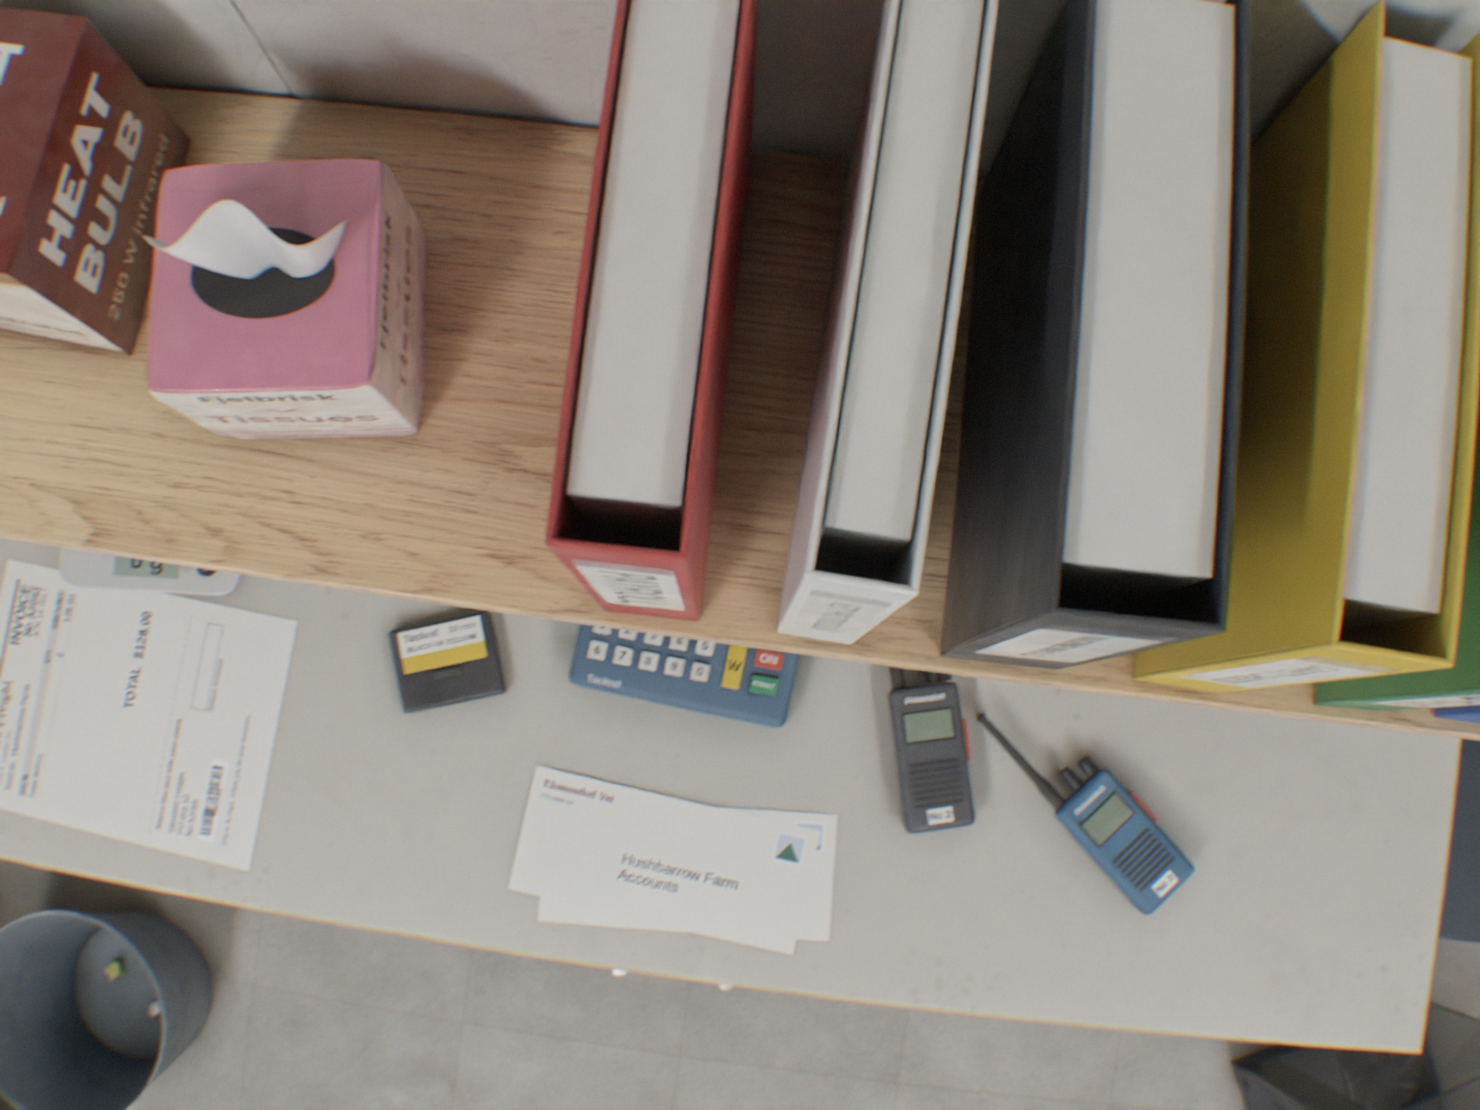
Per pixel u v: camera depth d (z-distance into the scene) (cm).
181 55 84.6
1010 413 69.1
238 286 74.4
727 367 85.8
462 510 85.7
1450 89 58.9
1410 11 60.6
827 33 72.9
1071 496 56.9
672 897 132.0
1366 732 133.5
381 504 85.7
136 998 218.4
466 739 133.9
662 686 130.3
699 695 130.2
